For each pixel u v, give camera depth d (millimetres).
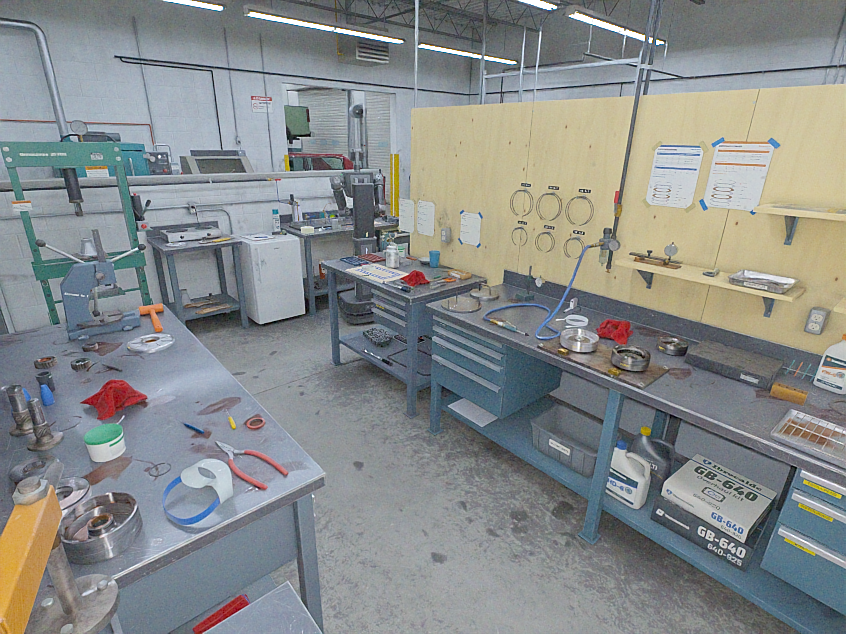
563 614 1848
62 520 1058
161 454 1381
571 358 2014
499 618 1828
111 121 6298
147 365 1912
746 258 2023
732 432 1568
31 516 632
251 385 3505
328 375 3675
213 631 910
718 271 2105
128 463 1340
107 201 4012
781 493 2198
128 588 1084
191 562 1175
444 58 9612
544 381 2674
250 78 7288
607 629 1794
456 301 2694
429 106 9708
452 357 2662
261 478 1291
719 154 2012
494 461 2724
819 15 5831
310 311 4897
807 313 1903
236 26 6957
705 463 2127
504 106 2801
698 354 1980
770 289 1815
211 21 6729
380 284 3037
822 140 1751
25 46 5556
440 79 9697
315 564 1431
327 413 3167
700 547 1924
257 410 1612
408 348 2986
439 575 2004
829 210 1691
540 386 2660
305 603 1470
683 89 7148
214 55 6876
